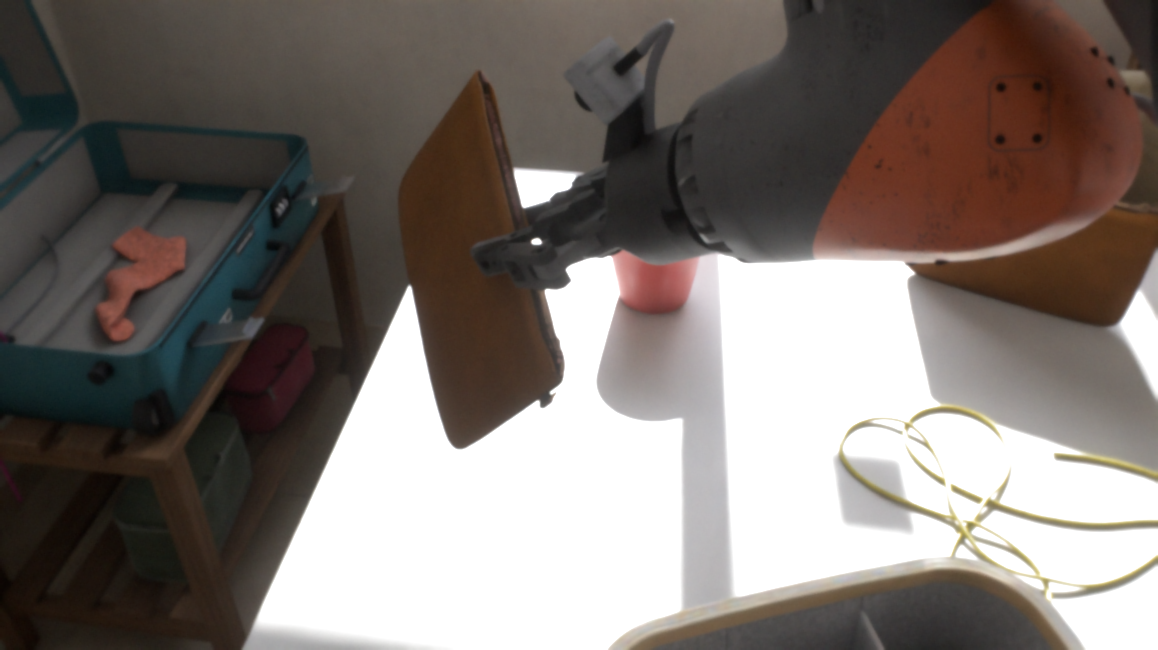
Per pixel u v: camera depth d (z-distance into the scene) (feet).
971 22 1.438
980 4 1.446
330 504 3.076
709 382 3.469
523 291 2.211
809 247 1.708
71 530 5.480
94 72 6.343
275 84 6.189
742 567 2.880
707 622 2.313
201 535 4.643
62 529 5.486
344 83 6.110
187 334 4.413
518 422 3.333
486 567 2.891
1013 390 3.420
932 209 1.498
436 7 5.734
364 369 6.568
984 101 1.417
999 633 2.470
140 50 6.199
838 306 3.776
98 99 6.456
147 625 5.125
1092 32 5.246
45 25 6.087
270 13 5.918
